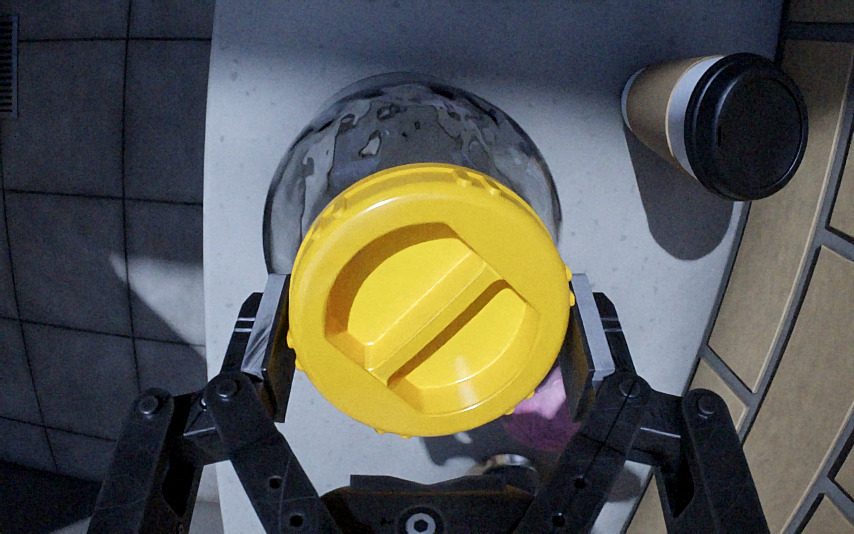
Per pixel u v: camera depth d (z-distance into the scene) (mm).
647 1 278
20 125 876
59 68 850
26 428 1125
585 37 284
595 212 322
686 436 111
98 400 1109
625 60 290
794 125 203
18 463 1164
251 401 117
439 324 137
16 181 914
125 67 872
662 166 315
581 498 94
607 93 296
